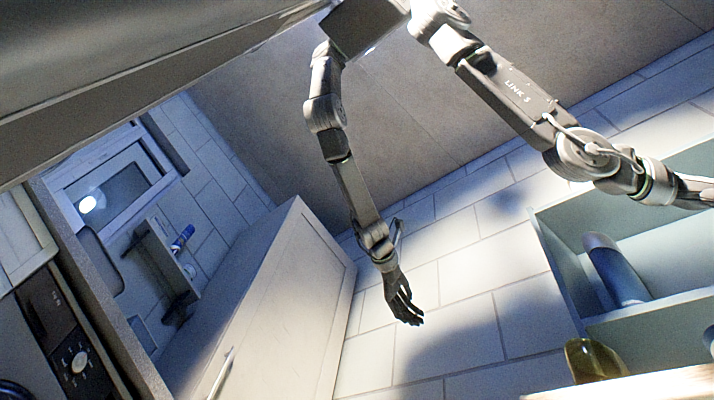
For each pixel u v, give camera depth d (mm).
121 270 1606
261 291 1369
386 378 1155
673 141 1066
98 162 1988
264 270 1441
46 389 887
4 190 231
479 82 548
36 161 228
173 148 2281
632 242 916
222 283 1627
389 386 1125
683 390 392
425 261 1456
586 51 1488
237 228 2133
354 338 1408
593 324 709
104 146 2100
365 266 1744
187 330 1479
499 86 529
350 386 1237
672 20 1346
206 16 246
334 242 1792
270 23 465
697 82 1166
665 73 1297
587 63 1493
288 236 1641
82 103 200
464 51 573
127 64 202
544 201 1246
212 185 2247
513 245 1198
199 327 1404
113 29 169
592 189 954
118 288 1205
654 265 840
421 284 1370
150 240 1702
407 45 1850
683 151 853
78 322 1020
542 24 1549
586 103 1487
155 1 197
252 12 330
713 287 620
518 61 1615
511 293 1067
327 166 2207
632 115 1257
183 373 1181
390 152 1988
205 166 2323
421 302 1299
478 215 1437
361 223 746
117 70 198
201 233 1969
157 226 1741
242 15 310
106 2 167
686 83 1195
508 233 1253
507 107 512
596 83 1488
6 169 200
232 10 282
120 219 1841
